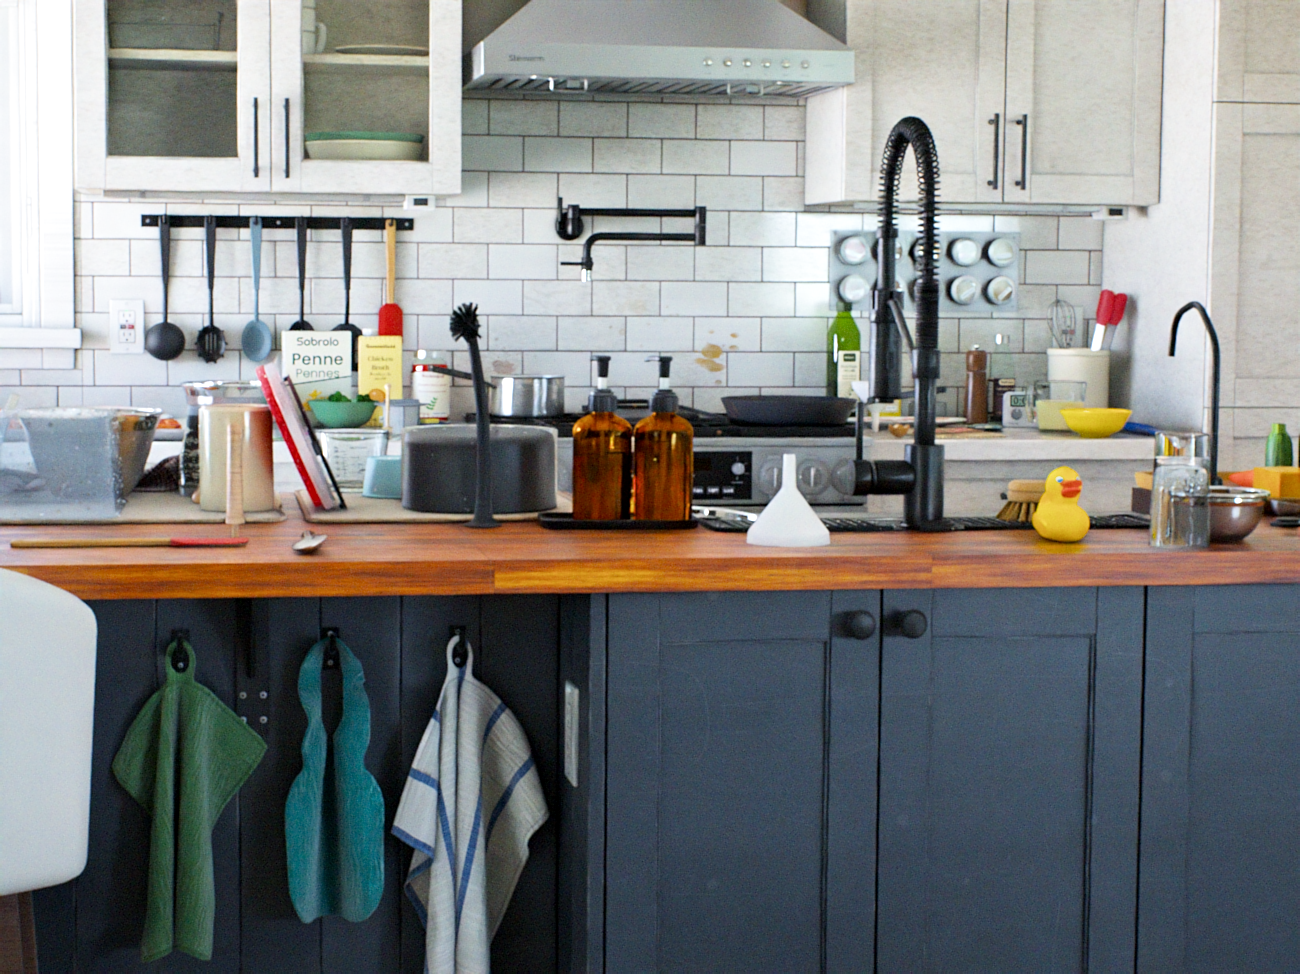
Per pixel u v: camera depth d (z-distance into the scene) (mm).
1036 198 5252
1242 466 5097
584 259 5352
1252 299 5070
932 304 3092
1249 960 2971
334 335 5207
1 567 2646
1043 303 5622
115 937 2956
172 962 2971
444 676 2999
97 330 5258
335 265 5334
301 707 2971
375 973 3015
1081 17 5243
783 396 5194
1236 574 2895
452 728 2962
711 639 2811
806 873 2864
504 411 5174
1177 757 2923
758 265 5498
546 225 5407
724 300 5491
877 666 2849
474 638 3001
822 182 5349
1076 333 5636
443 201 5363
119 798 2943
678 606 2801
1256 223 5057
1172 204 5234
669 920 2840
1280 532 3124
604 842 2826
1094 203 5296
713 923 2849
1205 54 5058
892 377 3278
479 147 5367
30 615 2470
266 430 3197
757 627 2820
